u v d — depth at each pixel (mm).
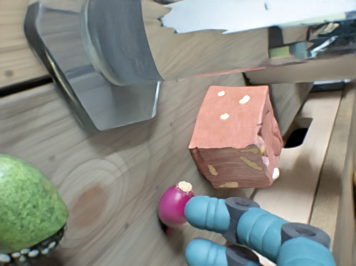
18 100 117
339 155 468
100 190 149
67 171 134
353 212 534
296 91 533
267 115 231
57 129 130
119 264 158
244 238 142
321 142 519
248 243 141
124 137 164
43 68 126
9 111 114
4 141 112
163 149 194
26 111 119
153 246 182
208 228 151
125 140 165
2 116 112
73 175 136
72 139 136
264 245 134
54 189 105
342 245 375
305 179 424
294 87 521
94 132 147
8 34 115
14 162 96
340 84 792
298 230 129
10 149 114
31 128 121
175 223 178
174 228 192
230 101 232
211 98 241
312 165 455
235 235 147
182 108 215
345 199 437
